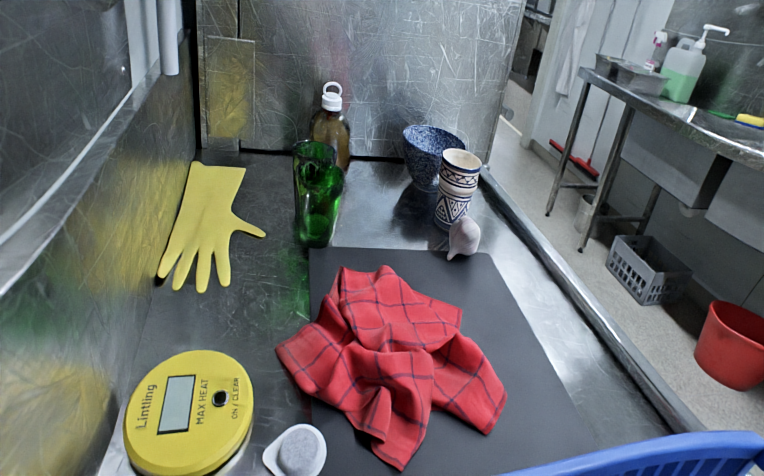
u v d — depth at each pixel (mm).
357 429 441
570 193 3573
